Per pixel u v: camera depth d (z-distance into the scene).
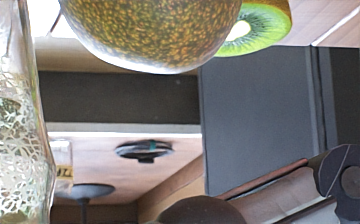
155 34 0.373
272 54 2.050
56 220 4.541
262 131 2.093
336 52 1.806
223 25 0.385
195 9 0.373
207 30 0.381
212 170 2.389
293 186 0.221
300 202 0.219
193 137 3.395
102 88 3.318
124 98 3.330
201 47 0.385
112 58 0.388
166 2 0.367
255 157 2.128
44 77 3.275
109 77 3.334
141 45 0.377
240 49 0.522
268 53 2.070
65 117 3.261
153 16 0.368
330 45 0.651
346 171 0.222
